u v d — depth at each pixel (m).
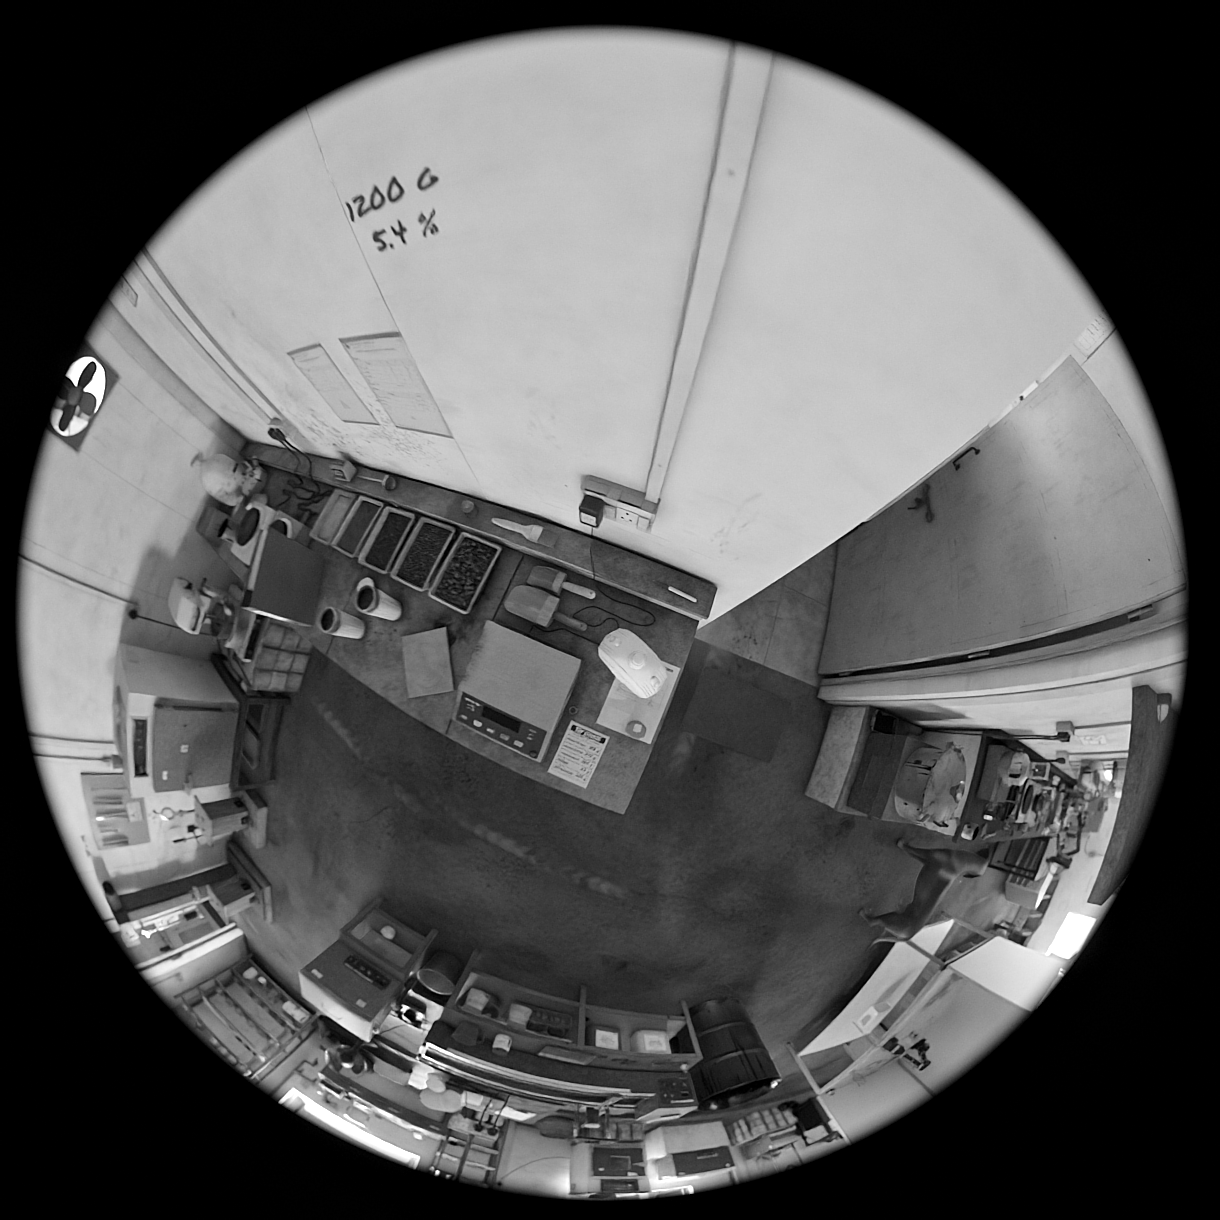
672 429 0.429
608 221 0.168
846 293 0.150
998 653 0.647
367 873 1.424
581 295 0.270
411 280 0.257
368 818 1.530
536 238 0.198
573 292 0.268
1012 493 0.521
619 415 0.459
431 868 1.478
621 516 0.682
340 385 0.528
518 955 1.335
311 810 1.501
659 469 0.530
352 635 0.895
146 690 0.503
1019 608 0.488
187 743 0.734
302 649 1.673
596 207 0.153
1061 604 0.302
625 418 0.461
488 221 0.174
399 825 1.536
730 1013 1.019
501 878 1.488
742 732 1.694
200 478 0.796
